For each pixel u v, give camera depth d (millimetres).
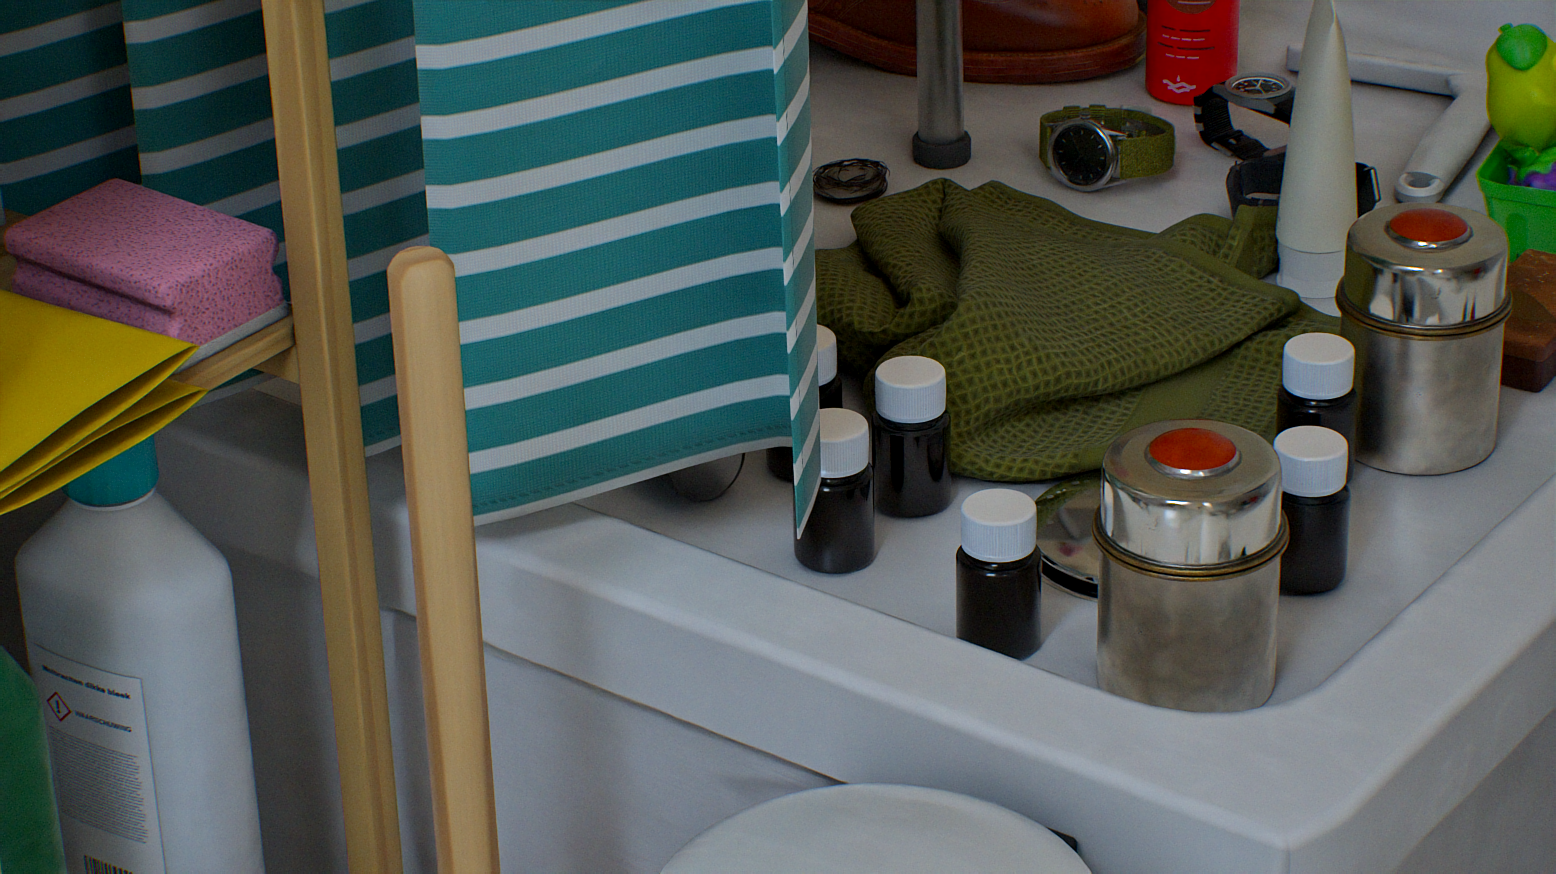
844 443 1564
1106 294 1747
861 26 2088
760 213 1516
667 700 1505
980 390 1659
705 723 1497
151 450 1495
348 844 1598
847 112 2045
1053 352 1681
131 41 1528
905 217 1843
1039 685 1427
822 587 1586
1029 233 1851
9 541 1769
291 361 1491
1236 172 1904
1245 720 1401
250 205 1592
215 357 1457
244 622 1680
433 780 1422
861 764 1450
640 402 1526
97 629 1504
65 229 1473
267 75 1574
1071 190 1944
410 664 1618
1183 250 1810
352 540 1519
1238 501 1434
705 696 1490
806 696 1454
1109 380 1694
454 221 1447
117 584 1494
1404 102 2037
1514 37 1830
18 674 1443
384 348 1552
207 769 1533
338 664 1551
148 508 1503
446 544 1365
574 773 1580
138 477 1491
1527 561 1502
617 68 1455
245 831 1565
